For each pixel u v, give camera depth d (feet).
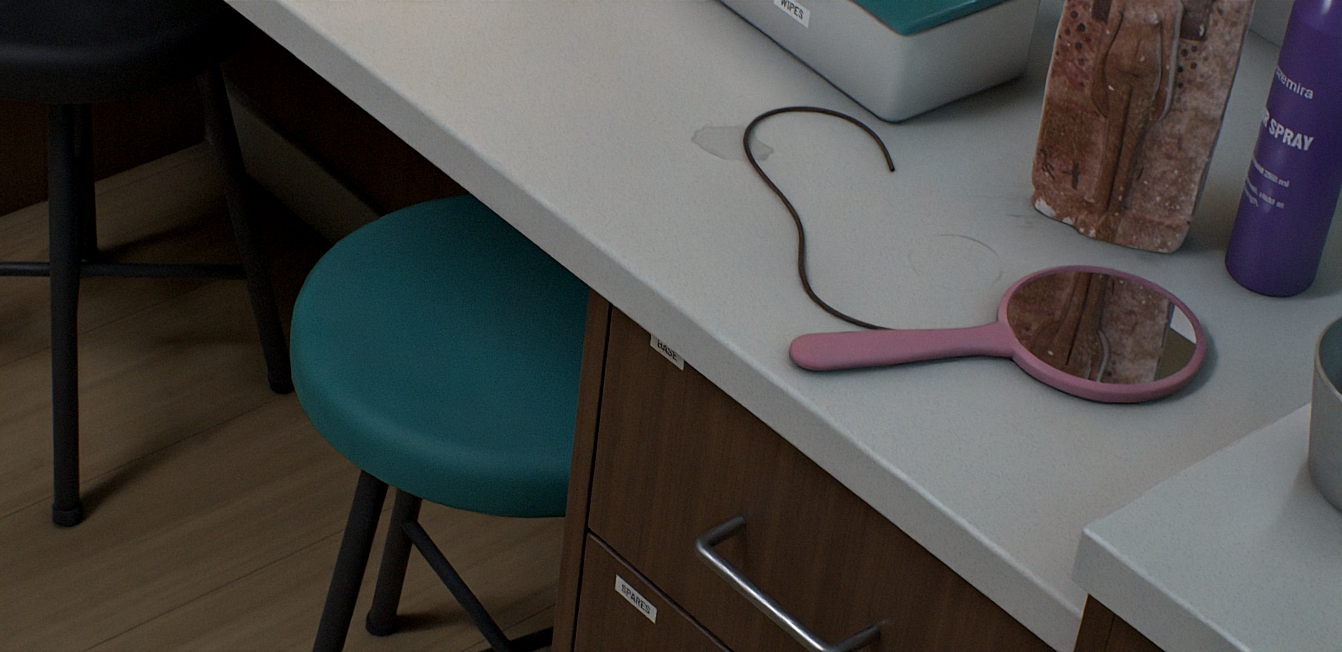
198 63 7.912
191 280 9.509
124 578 8.412
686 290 5.470
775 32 6.132
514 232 7.275
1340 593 4.586
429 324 6.960
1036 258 5.652
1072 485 5.137
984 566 5.029
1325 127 5.380
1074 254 5.674
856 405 5.254
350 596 7.217
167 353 9.212
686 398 5.636
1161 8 5.373
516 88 5.940
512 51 6.044
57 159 8.035
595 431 5.921
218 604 8.366
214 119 8.468
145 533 8.566
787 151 5.855
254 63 9.549
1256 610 4.538
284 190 9.830
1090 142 5.606
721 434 5.591
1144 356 5.388
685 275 5.506
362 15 6.097
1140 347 5.408
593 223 5.606
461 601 7.751
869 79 5.938
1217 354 5.469
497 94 5.917
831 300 5.488
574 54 6.057
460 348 6.901
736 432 5.552
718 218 5.657
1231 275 5.650
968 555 5.051
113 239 9.639
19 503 8.615
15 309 9.311
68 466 8.466
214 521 8.633
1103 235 5.698
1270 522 4.703
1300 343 5.519
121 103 9.760
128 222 9.718
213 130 8.499
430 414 6.705
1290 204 5.488
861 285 5.533
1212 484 4.763
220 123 8.478
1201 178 5.591
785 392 5.281
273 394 9.105
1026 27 6.042
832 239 5.638
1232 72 5.441
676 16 6.207
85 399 9.004
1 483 8.675
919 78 5.912
